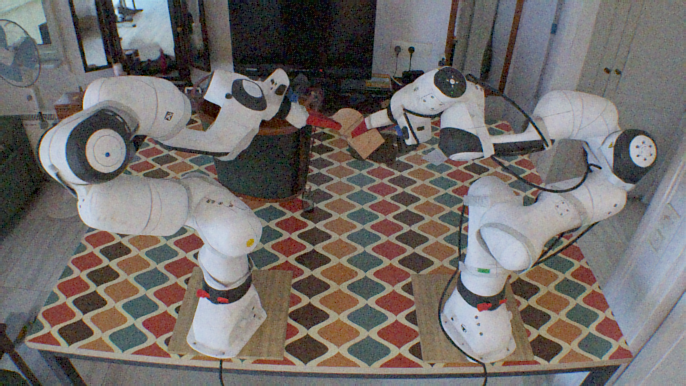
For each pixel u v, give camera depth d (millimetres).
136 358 1068
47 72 2614
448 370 1073
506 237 885
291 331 1140
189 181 914
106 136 655
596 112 916
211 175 1671
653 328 1351
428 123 1025
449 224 1490
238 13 2167
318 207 1541
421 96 917
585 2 1750
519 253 869
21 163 2691
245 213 904
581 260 1364
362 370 1071
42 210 2865
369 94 2358
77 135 634
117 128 677
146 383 1697
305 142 1463
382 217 1509
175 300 1202
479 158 991
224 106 990
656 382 1485
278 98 1084
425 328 1144
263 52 2293
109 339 1087
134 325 1128
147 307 1178
